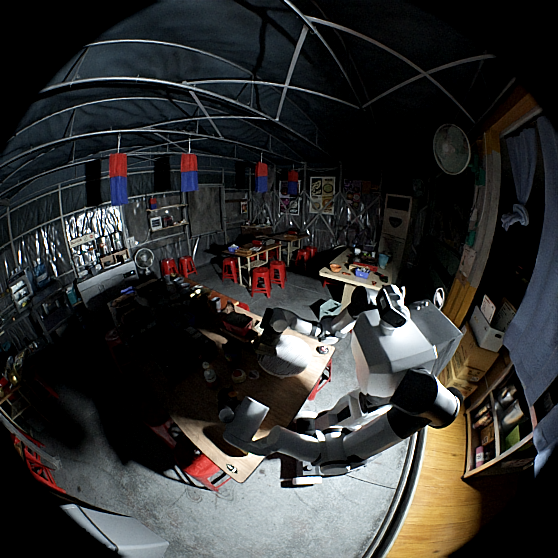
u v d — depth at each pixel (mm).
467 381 886
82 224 1801
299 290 3442
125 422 975
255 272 3006
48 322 1008
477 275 928
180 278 1941
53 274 1446
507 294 881
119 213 2394
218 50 530
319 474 771
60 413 613
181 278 1988
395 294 408
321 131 2369
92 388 1123
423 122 1259
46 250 1237
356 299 648
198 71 721
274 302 3040
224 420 308
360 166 3408
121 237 2384
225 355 946
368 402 548
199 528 372
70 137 440
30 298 969
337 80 966
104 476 405
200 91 751
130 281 2512
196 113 1572
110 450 660
